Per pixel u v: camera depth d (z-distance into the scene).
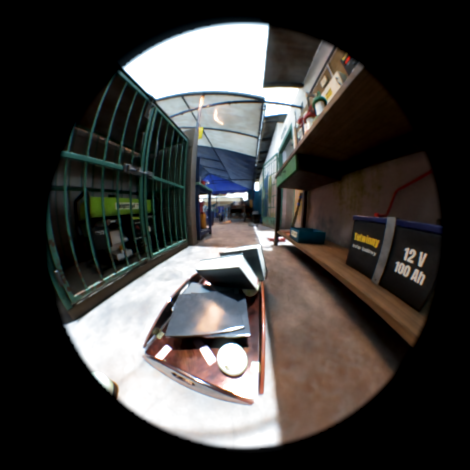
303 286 0.507
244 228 2.656
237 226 3.031
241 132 1.738
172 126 0.590
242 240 1.485
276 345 0.234
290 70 0.476
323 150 0.464
